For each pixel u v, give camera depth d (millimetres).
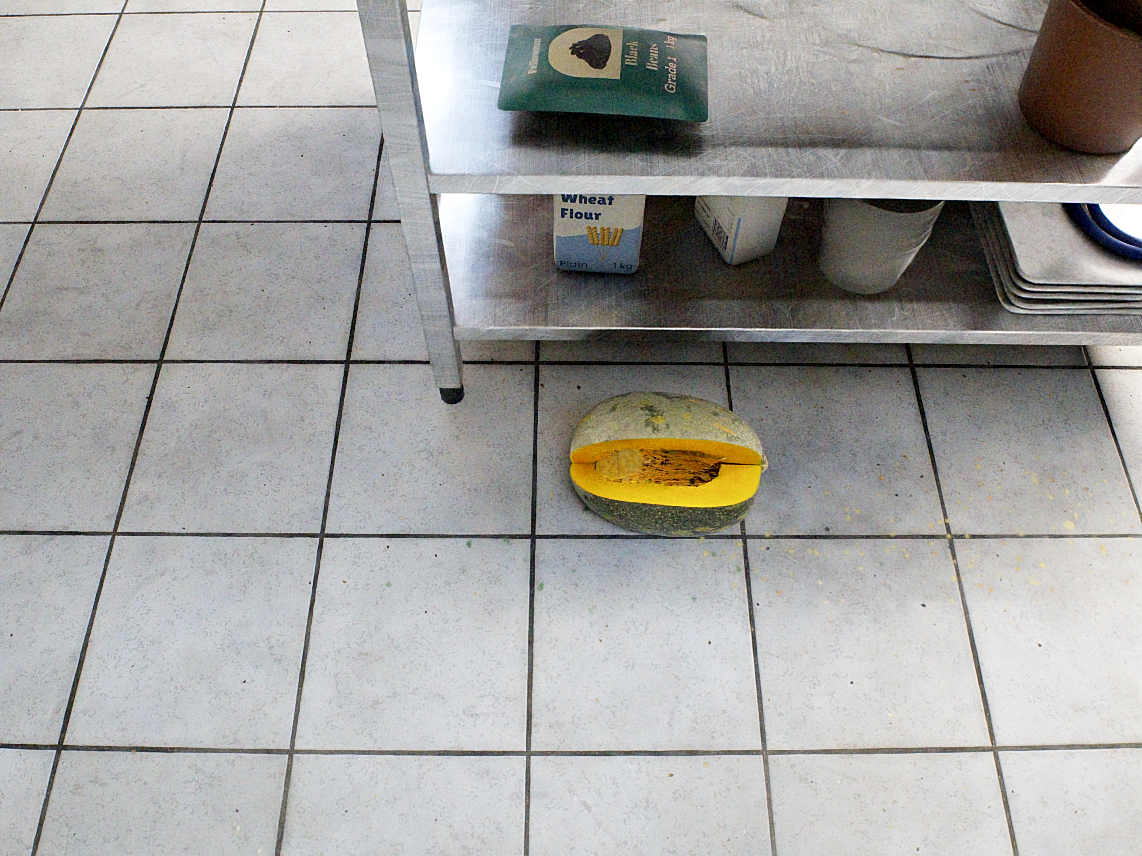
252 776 1152
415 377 1463
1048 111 1059
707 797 1149
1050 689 1224
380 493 1358
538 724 1192
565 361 1483
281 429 1410
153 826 1119
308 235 1611
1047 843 1124
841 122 1093
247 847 1110
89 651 1229
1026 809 1145
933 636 1260
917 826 1134
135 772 1151
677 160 1055
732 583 1293
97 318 1513
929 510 1358
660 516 1215
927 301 1315
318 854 1108
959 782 1162
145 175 1681
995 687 1225
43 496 1345
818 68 1143
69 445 1390
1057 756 1179
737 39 1169
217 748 1169
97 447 1389
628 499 1218
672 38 1099
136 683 1209
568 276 1327
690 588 1291
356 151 1718
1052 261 1274
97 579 1281
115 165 1694
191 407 1428
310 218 1631
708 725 1195
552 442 1406
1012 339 1304
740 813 1140
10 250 1586
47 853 1099
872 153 1067
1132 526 1347
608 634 1255
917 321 1296
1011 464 1400
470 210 1389
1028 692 1221
